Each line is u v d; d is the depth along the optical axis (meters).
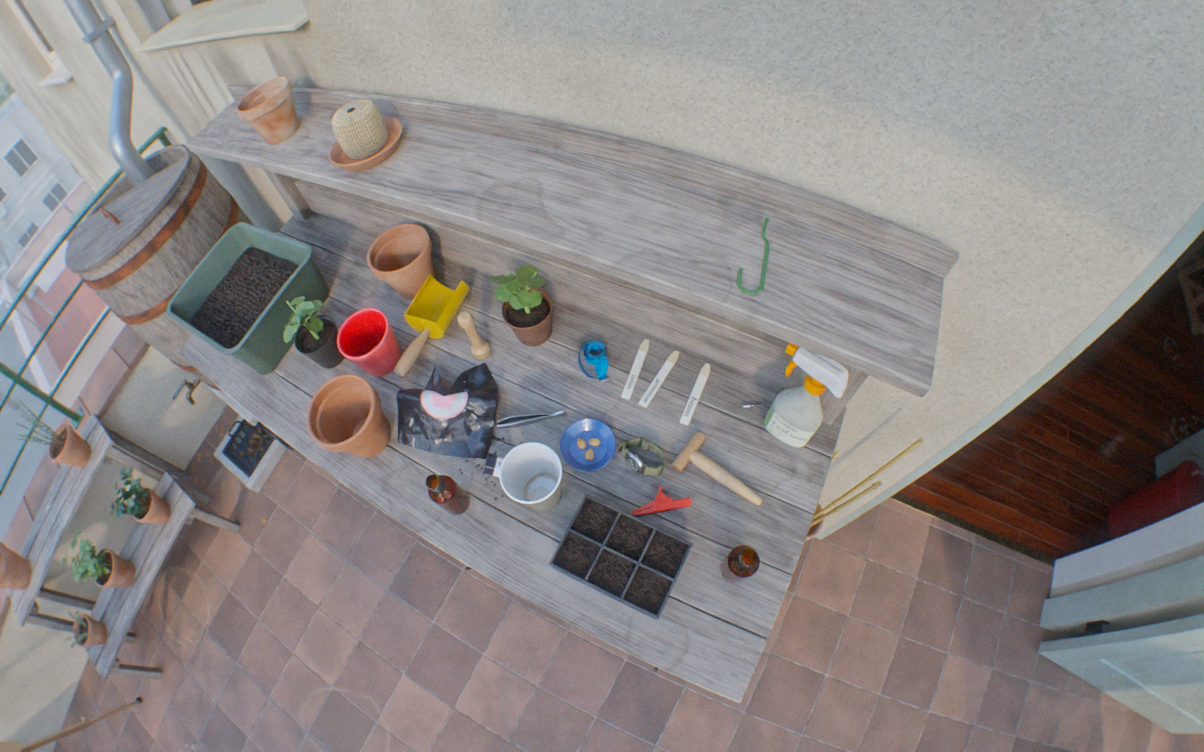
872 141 0.463
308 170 0.693
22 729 0.969
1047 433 1.609
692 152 0.598
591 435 0.836
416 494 0.809
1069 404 1.655
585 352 0.902
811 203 0.531
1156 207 0.306
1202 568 0.664
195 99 1.035
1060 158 0.348
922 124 0.415
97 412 1.318
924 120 0.411
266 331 0.889
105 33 0.828
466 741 1.300
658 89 0.541
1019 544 1.426
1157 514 1.124
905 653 1.321
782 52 0.432
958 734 1.161
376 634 1.469
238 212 1.275
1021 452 1.588
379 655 1.436
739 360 0.855
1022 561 1.397
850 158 0.494
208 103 1.024
